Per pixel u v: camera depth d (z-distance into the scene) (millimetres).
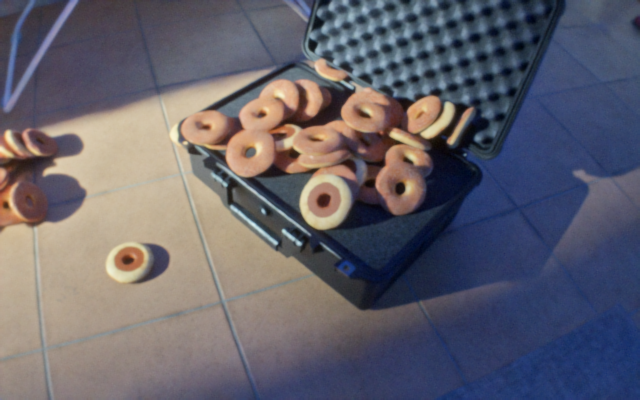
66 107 1115
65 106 1117
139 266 824
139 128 1080
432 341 791
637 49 1571
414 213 810
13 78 1185
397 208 795
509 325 817
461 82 866
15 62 1234
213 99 1164
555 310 841
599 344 789
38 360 706
